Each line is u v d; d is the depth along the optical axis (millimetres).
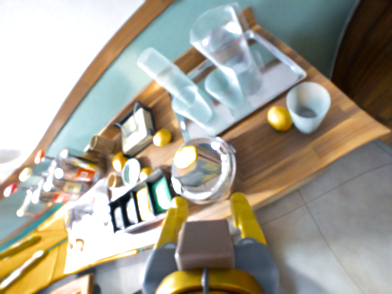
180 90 571
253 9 455
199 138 356
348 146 273
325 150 295
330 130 299
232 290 68
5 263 1523
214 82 501
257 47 456
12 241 1319
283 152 341
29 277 1822
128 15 370
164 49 492
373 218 793
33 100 451
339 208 879
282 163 336
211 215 383
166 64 541
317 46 665
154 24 414
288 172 324
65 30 348
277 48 401
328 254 839
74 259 645
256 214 1152
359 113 276
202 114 487
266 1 443
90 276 837
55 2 313
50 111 501
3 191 759
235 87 455
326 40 649
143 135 532
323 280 820
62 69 413
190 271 78
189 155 353
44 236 1281
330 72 876
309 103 337
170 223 167
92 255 582
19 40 343
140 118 570
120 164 588
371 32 561
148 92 591
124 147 572
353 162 908
